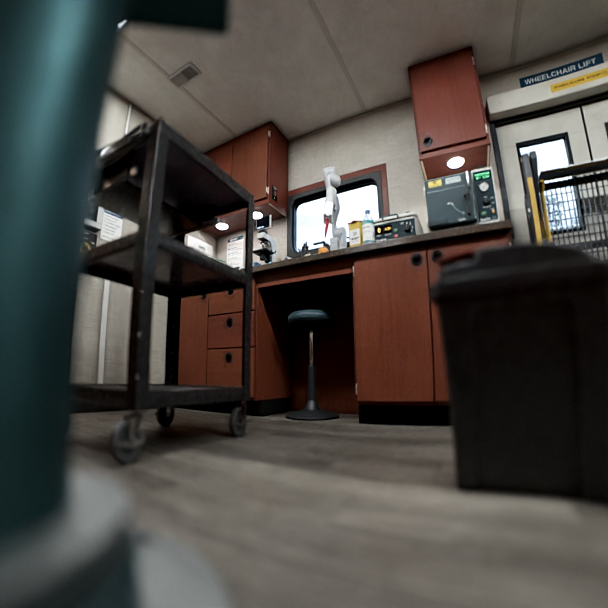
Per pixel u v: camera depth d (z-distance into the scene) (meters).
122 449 0.936
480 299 0.731
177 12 0.440
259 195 2.724
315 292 2.643
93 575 0.203
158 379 2.617
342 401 2.419
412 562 0.447
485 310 0.736
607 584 0.356
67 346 0.262
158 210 1.101
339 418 2.143
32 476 0.214
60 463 0.245
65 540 0.206
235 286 1.687
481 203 1.695
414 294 1.757
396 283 1.814
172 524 0.570
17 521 0.201
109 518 0.248
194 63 2.171
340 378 2.449
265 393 2.308
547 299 0.659
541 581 0.370
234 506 0.677
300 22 1.905
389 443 1.315
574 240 1.735
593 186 1.831
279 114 2.732
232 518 0.615
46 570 0.173
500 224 1.539
